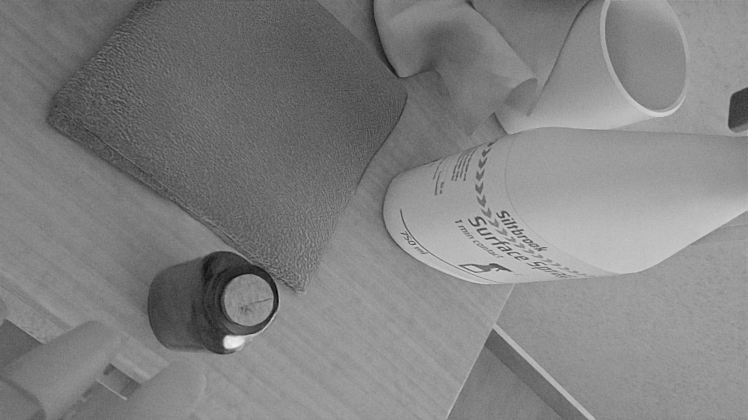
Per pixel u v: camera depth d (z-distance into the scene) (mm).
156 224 320
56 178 300
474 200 320
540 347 1271
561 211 293
